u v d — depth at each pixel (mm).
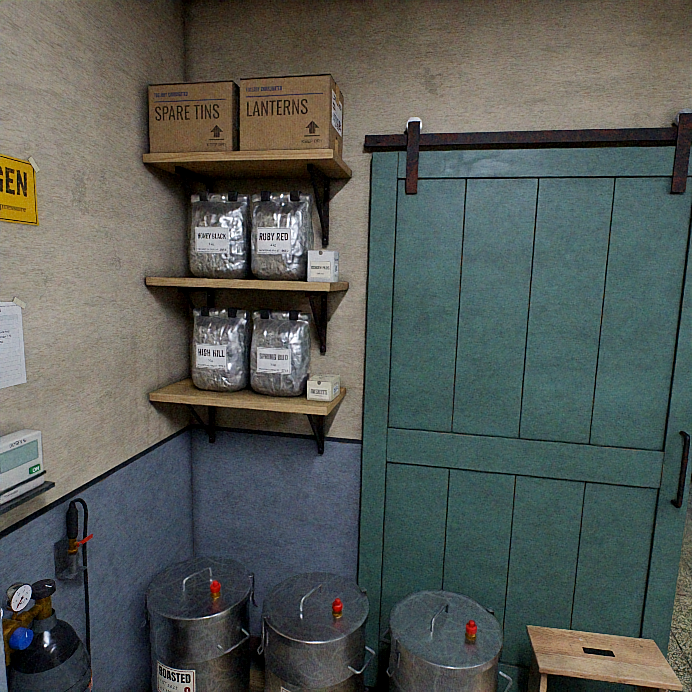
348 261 1805
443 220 1679
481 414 1738
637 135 1529
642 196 1549
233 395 1696
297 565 2007
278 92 1487
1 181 1106
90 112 1368
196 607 1577
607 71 1560
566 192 1591
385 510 1856
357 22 1692
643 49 1533
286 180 1812
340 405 1883
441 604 1625
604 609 1740
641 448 1646
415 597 1659
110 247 1481
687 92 1524
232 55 1793
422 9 1645
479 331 1703
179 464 1947
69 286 1328
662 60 1526
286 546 2006
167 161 1579
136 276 1614
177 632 1539
